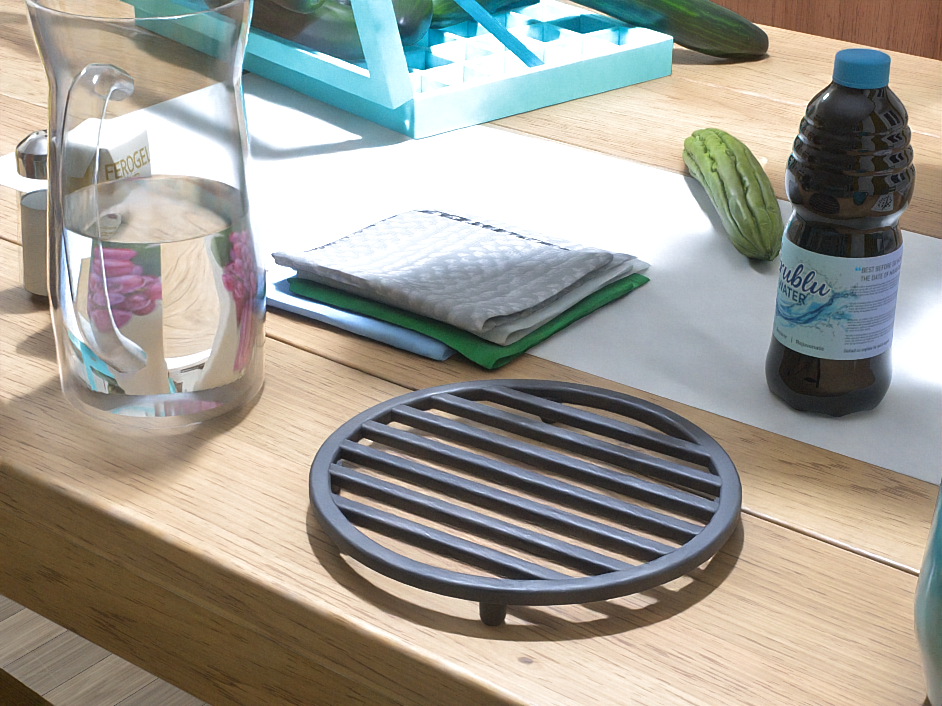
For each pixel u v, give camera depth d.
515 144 1.198
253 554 0.741
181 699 1.897
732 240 1.025
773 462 0.818
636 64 1.314
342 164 1.158
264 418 0.848
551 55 1.310
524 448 0.789
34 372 0.887
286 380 0.883
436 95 1.199
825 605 0.715
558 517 0.737
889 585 0.728
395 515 0.737
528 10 1.407
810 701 0.659
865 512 0.779
